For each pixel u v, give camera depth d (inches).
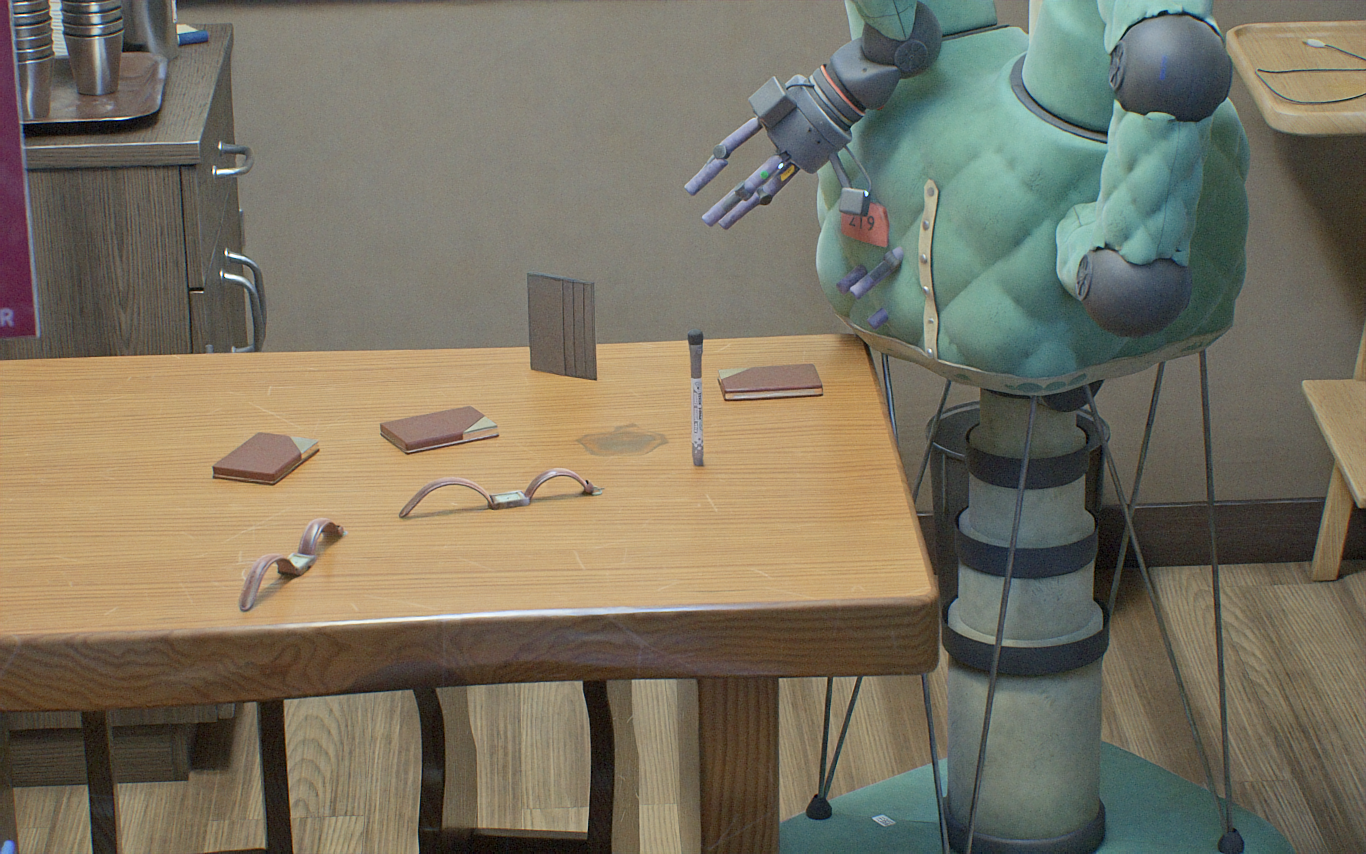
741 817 127.54
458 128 189.64
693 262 192.64
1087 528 148.60
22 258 85.37
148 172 166.29
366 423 139.09
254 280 191.96
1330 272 194.32
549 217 191.47
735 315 193.73
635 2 187.78
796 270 193.03
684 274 192.84
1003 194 136.34
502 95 189.15
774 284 193.24
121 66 176.61
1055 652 147.86
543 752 179.09
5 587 124.86
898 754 178.03
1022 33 145.24
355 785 176.11
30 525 130.11
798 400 140.44
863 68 138.36
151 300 168.35
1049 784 150.12
